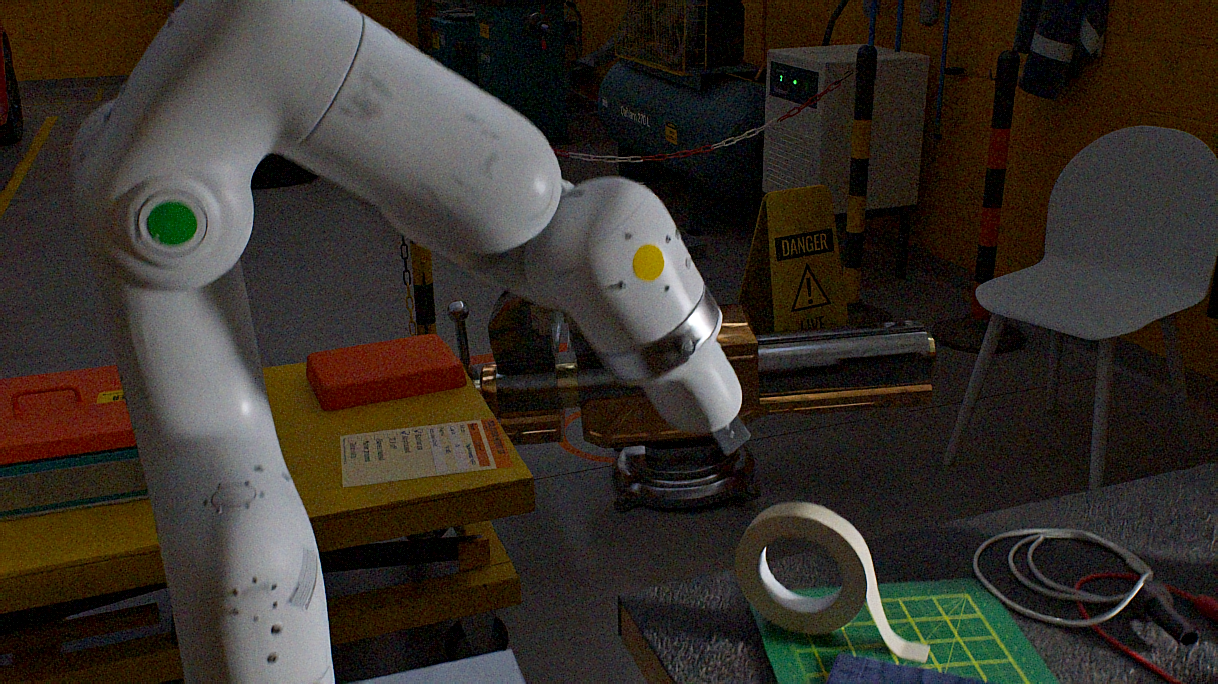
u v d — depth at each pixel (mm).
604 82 5730
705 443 2754
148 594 2418
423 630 2284
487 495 1929
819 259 3312
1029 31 3458
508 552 2557
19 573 1693
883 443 3050
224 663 583
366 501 1874
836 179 4108
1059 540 888
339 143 525
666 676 751
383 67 523
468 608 2052
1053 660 747
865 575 738
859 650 755
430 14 10268
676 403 661
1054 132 3644
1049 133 3666
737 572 778
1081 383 3414
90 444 1833
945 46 3988
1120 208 2865
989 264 3660
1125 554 860
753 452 3010
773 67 4283
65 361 3691
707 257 4694
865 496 2778
